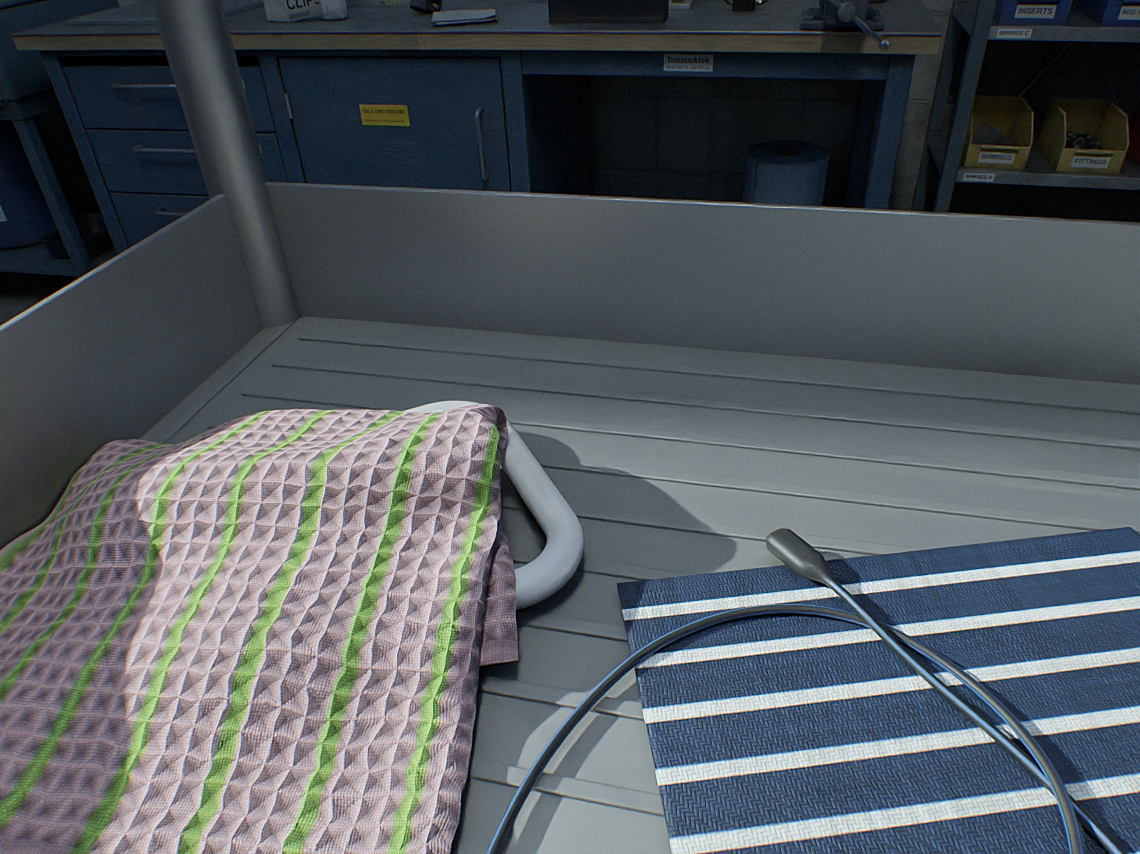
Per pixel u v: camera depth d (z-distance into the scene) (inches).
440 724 9.58
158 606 10.58
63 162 126.59
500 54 74.70
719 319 16.92
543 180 88.04
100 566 11.43
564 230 16.55
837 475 13.78
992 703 9.71
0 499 12.61
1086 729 9.55
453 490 11.17
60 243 106.03
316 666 9.75
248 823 8.81
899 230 15.02
